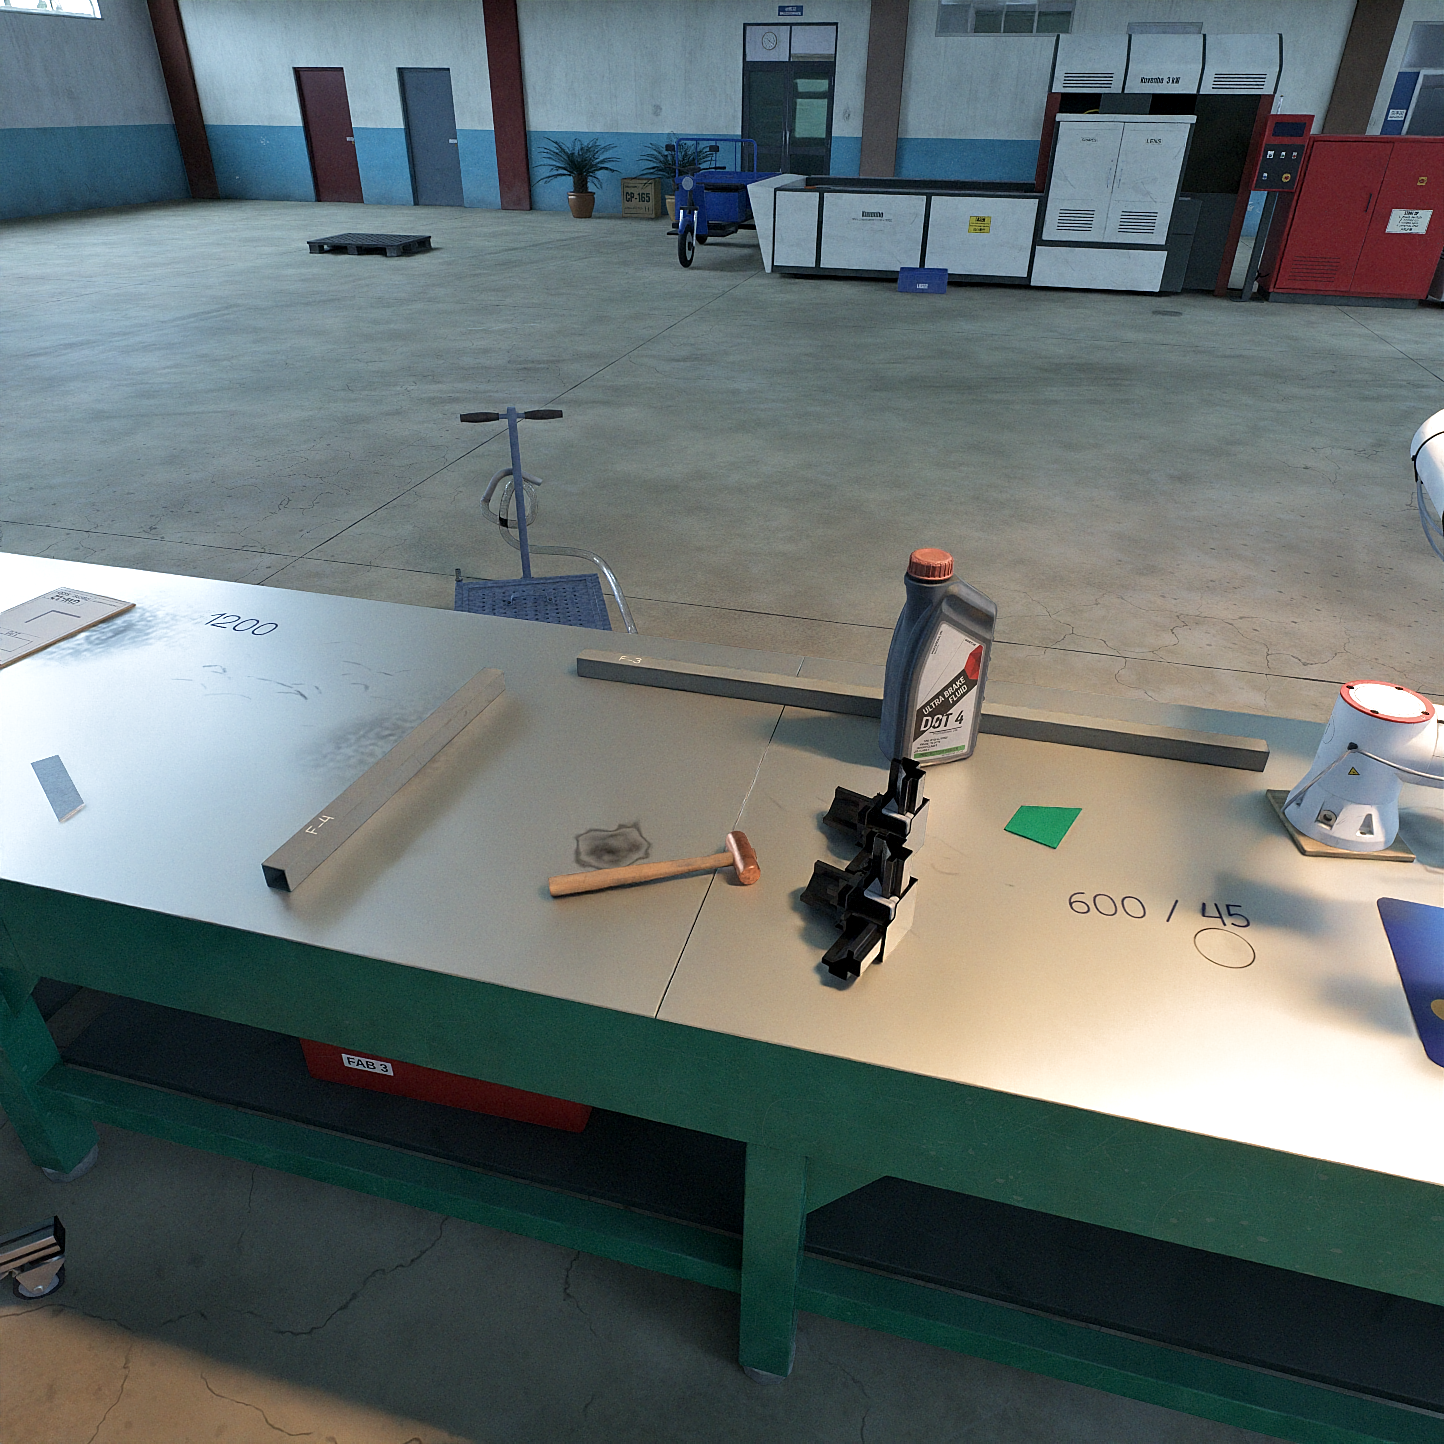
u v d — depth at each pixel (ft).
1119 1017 4.037
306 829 4.804
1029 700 6.158
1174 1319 4.720
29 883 4.659
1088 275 34.867
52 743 5.655
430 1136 5.511
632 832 5.021
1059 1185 3.926
